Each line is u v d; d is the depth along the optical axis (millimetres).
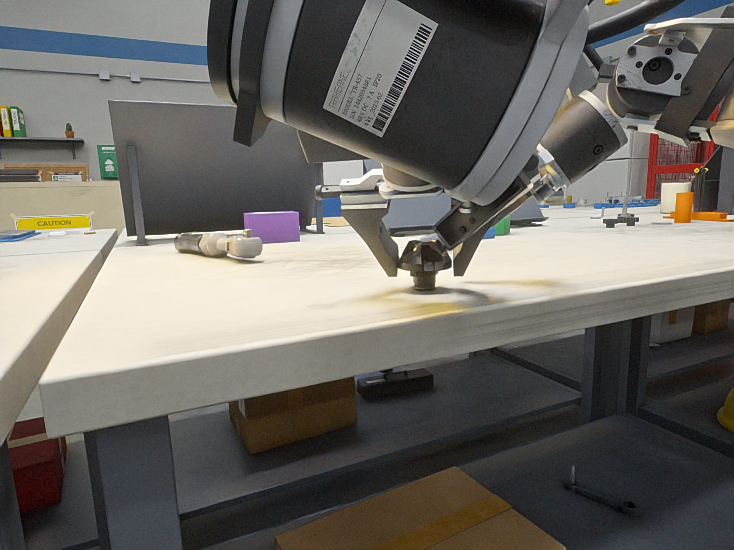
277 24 106
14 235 1200
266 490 1226
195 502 1180
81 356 286
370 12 104
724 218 1140
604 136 361
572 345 2264
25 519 1135
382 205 398
